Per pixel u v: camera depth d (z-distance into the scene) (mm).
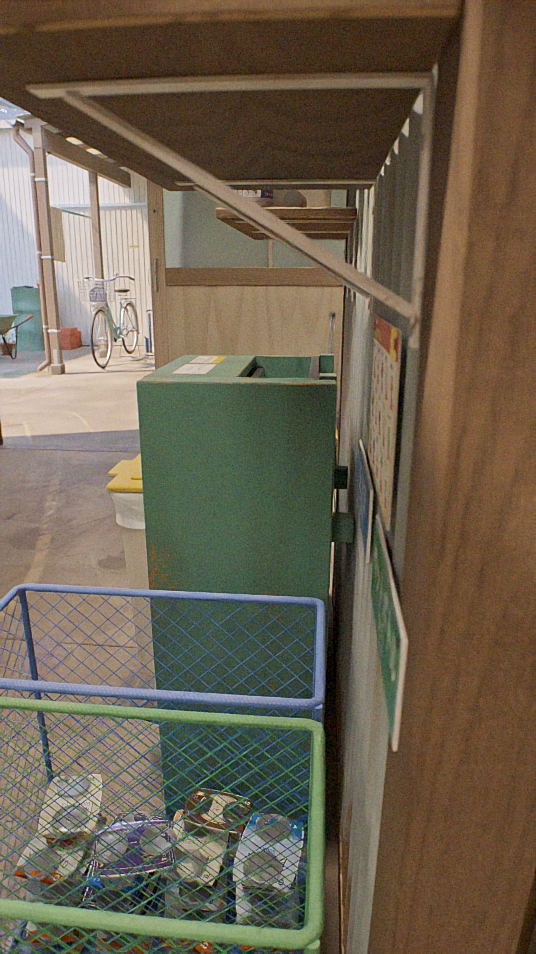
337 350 3266
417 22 243
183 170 332
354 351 1096
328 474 850
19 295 8493
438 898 361
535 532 285
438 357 284
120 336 7538
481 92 233
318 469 849
